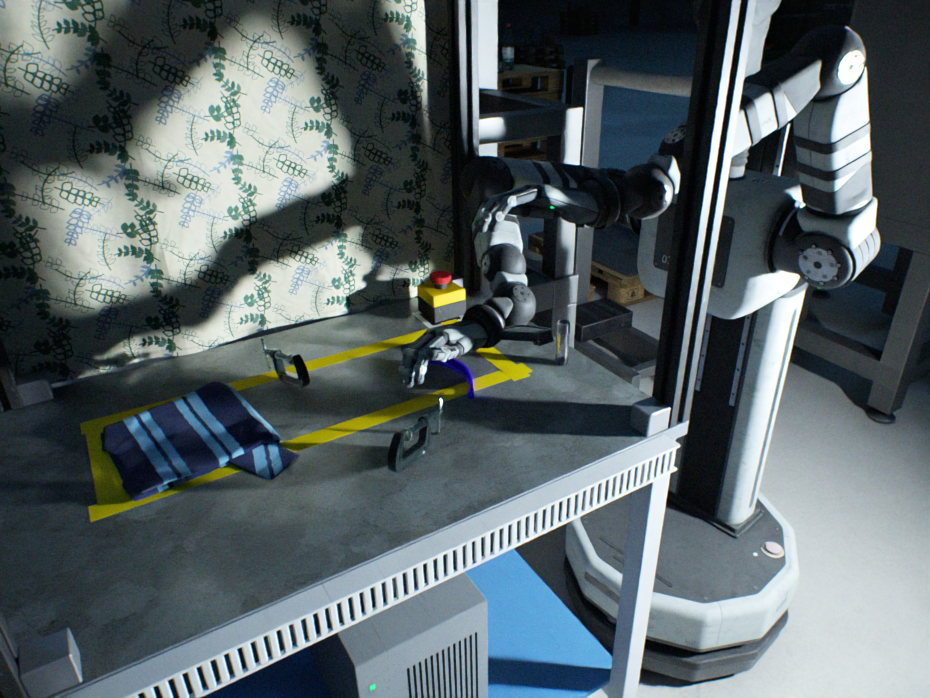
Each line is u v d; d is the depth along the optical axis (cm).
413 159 124.0
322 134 113.5
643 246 125.9
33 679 57.4
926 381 259.9
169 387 105.3
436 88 121.5
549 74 464.2
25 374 102.2
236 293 116.8
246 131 107.9
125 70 94.9
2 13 85.9
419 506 80.2
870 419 237.5
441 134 125.6
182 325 112.6
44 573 71.6
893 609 164.9
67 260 100.6
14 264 97.6
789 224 106.5
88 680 60.3
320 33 107.1
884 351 227.5
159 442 91.3
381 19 111.6
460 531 76.8
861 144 92.0
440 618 101.6
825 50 84.0
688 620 136.4
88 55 92.6
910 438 227.2
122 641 63.9
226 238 112.2
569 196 80.4
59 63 91.5
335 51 109.5
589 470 86.3
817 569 176.5
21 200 95.0
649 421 90.9
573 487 83.4
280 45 105.2
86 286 103.4
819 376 264.2
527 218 452.5
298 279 122.2
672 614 137.1
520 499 81.6
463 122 120.9
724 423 146.6
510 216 108.8
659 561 147.3
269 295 121.0
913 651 154.4
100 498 82.1
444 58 120.0
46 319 102.6
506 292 98.6
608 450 89.5
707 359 144.7
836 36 83.9
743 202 109.2
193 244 108.9
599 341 292.7
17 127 91.3
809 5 766.0
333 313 127.6
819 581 173.0
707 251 83.2
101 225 102.0
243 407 97.9
